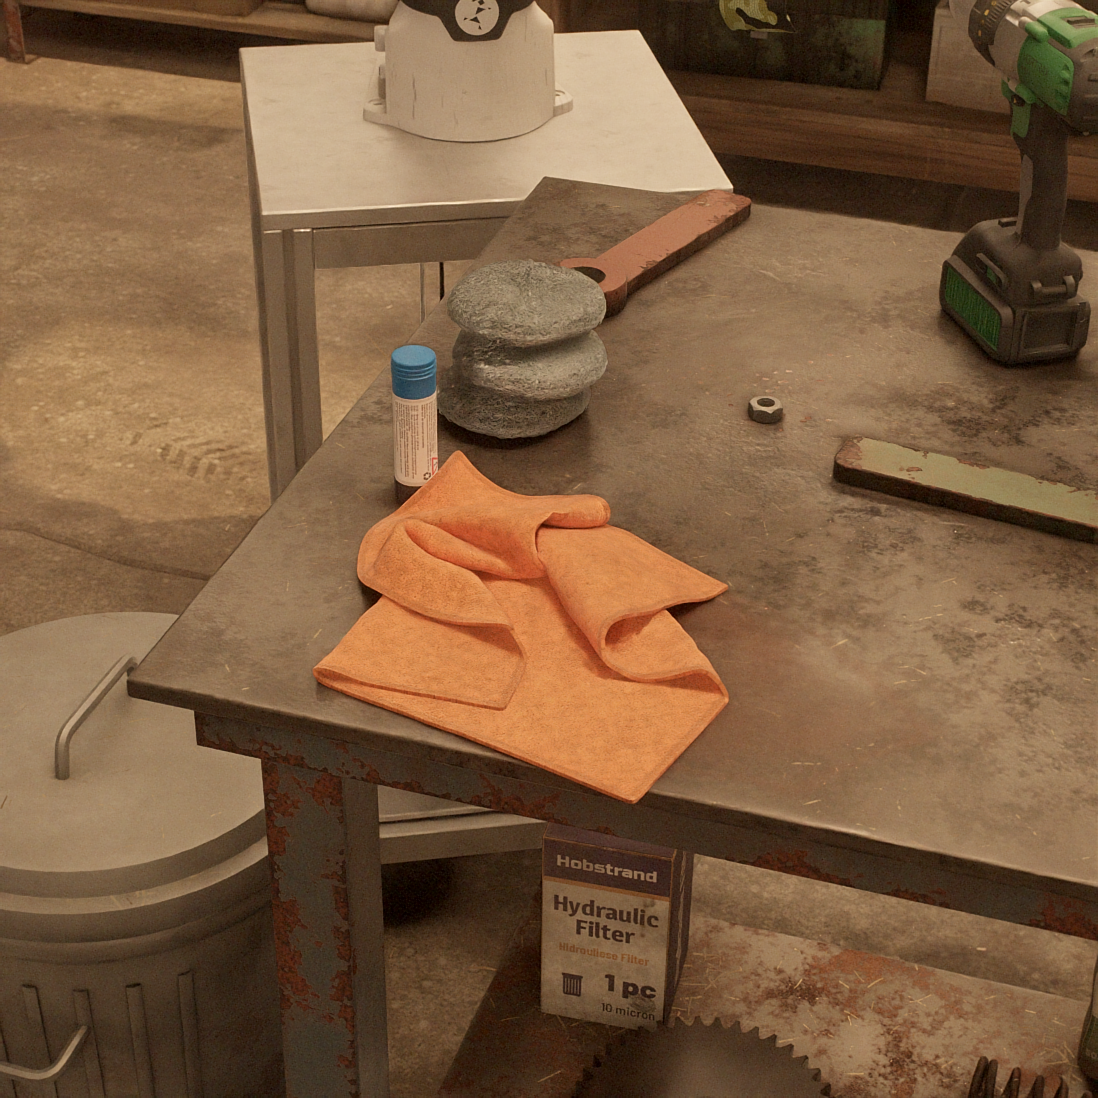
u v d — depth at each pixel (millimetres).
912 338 1435
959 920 2197
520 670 1101
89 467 2942
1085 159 3404
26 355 3218
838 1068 1730
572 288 1302
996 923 2194
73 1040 1582
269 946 1640
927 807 1022
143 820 1568
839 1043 1753
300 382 1809
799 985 1809
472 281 1315
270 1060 1709
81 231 3595
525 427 1298
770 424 1334
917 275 1518
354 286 3430
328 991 1259
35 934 1527
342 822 1184
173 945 1562
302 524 1229
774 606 1164
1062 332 1398
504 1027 1764
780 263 1532
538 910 1883
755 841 1068
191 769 1619
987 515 1242
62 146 3907
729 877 2248
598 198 1626
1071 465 1296
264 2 4172
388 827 2096
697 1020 1732
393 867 2255
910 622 1153
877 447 1287
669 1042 1711
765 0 1325
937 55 3495
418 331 1435
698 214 1572
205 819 1570
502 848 2118
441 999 2093
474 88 1828
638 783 1030
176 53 4325
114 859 1532
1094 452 1309
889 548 1215
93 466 2945
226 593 1168
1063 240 3612
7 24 4231
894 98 3558
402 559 1150
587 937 1719
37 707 1680
